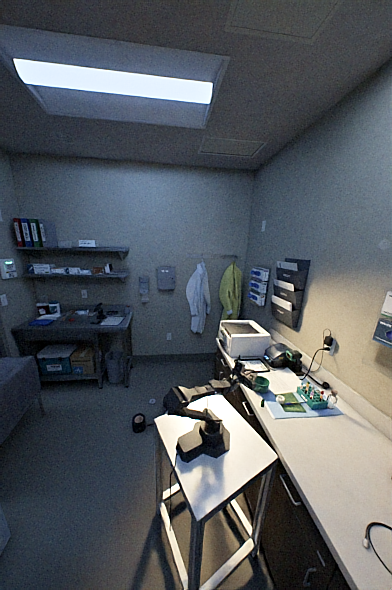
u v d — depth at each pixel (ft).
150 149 6.344
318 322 4.658
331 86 3.732
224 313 8.790
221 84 3.750
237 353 5.355
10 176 6.848
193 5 2.535
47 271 7.343
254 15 2.619
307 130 4.980
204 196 7.835
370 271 3.481
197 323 8.914
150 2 2.515
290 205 5.662
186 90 3.962
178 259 8.427
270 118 4.690
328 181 4.355
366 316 3.553
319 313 4.627
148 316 9.010
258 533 3.438
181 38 2.940
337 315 4.147
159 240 8.120
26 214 7.332
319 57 3.176
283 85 3.736
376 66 3.306
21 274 7.087
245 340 5.266
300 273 4.957
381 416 3.258
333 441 3.094
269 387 4.248
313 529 2.373
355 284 3.754
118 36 2.934
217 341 6.323
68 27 2.829
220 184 7.776
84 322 7.425
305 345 5.091
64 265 7.986
